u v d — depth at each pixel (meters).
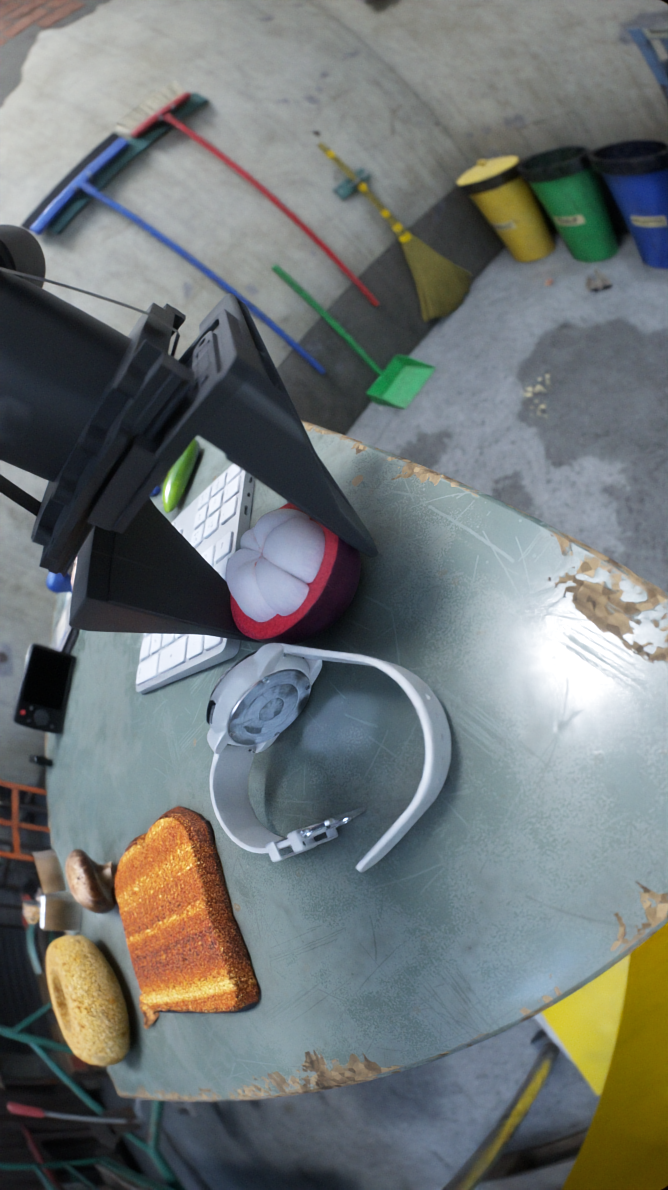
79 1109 0.738
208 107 0.636
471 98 0.698
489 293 1.365
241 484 0.256
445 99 0.759
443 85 0.682
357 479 0.192
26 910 0.200
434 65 0.584
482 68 0.514
